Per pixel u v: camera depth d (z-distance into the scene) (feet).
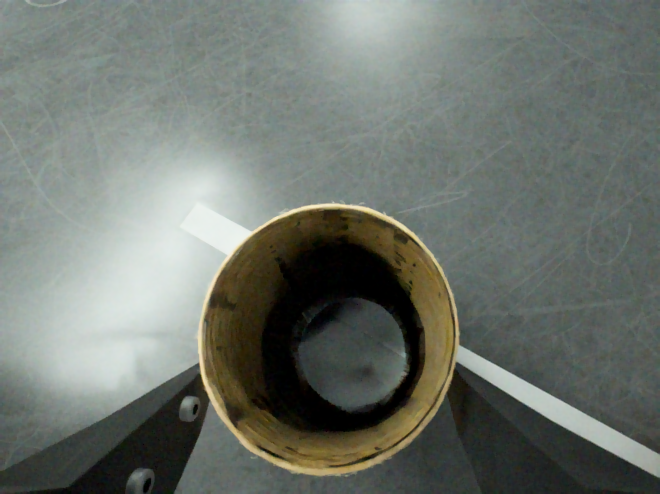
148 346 0.690
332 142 0.795
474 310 0.647
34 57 0.988
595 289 0.636
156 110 0.880
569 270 0.652
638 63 0.777
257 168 0.794
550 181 0.711
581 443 0.252
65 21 1.023
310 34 0.907
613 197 0.687
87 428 0.261
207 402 0.376
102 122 0.886
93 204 0.810
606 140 0.727
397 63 0.847
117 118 0.885
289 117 0.830
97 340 0.705
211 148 0.825
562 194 0.700
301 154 0.794
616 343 0.605
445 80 0.817
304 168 0.781
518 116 0.766
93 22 1.009
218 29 0.947
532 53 0.815
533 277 0.655
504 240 0.683
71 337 0.712
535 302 0.640
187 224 0.766
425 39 0.862
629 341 0.604
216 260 0.733
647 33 0.799
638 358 0.594
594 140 0.729
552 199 0.699
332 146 0.792
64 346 0.708
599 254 0.655
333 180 0.764
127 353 0.690
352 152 0.781
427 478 0.571
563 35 0.822
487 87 0.798
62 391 0.679
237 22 0.948
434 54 0.844
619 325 0.613
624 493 0.186
